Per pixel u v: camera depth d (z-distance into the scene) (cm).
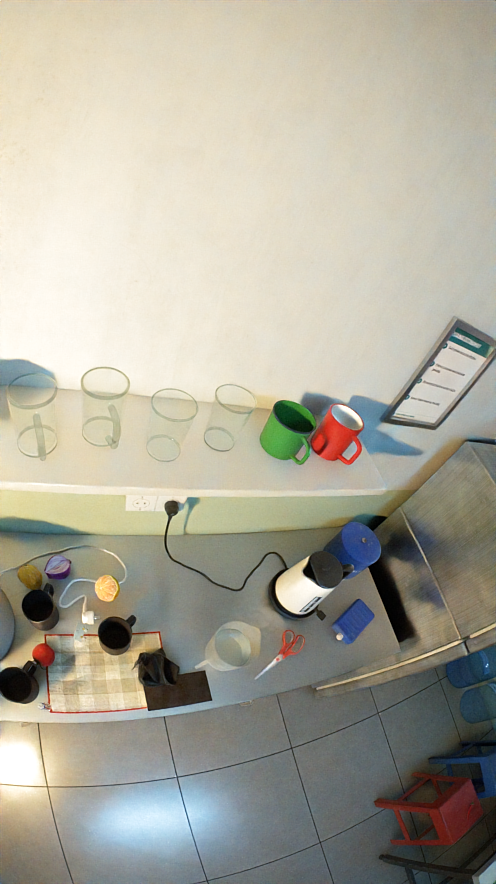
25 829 66.7
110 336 53.9
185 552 107.1
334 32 23.4
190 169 37.2
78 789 91.8
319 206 44.9
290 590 98.5
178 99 29.2
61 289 45.2
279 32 23.3
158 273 48.0
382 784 128.6
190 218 42.7
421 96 31.2
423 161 40.1
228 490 57.2
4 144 26.3
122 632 81.9
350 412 70.6
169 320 54.8
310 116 33.7
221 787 113.4
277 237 47.8
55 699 63.6
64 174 32.7
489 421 106.2
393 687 175.4
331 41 24.6
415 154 39.1
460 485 99.8
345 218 47.1
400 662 111.8
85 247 41.6
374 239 50.7
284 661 92.6
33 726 104.2
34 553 87.3
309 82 29.6
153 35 21.2
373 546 117.1
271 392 73.0
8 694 56.9
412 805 101.9
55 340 51.2
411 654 107.7
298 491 62.9
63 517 89.1
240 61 26.3
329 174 41.0
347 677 136.9
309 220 46.5
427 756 144.7
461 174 41.9
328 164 39.8
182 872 75.4
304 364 69.2
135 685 74.3
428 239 51.8
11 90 21.0
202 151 35.6
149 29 20.4
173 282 49.8
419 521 114.1
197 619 93.4
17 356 50.9
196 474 56.8
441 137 36.7
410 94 31.1
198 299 53.2
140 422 60.1
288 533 126.6
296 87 30.1
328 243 50.1
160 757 116.3
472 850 92.2
